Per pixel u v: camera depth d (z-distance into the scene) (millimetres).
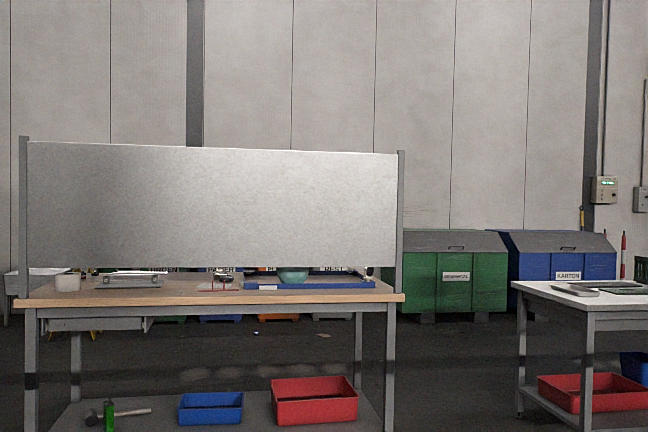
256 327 5120
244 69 5803
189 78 5702
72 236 2060
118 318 2179
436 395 3440
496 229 6279
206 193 2143
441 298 5409
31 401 2076
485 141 6329
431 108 6196
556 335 5056
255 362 4044
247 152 2166
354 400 2501
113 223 2084
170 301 2125
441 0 6170
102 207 2075
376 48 6055
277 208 2195
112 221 2083
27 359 2068
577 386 3029
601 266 5717
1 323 5098
